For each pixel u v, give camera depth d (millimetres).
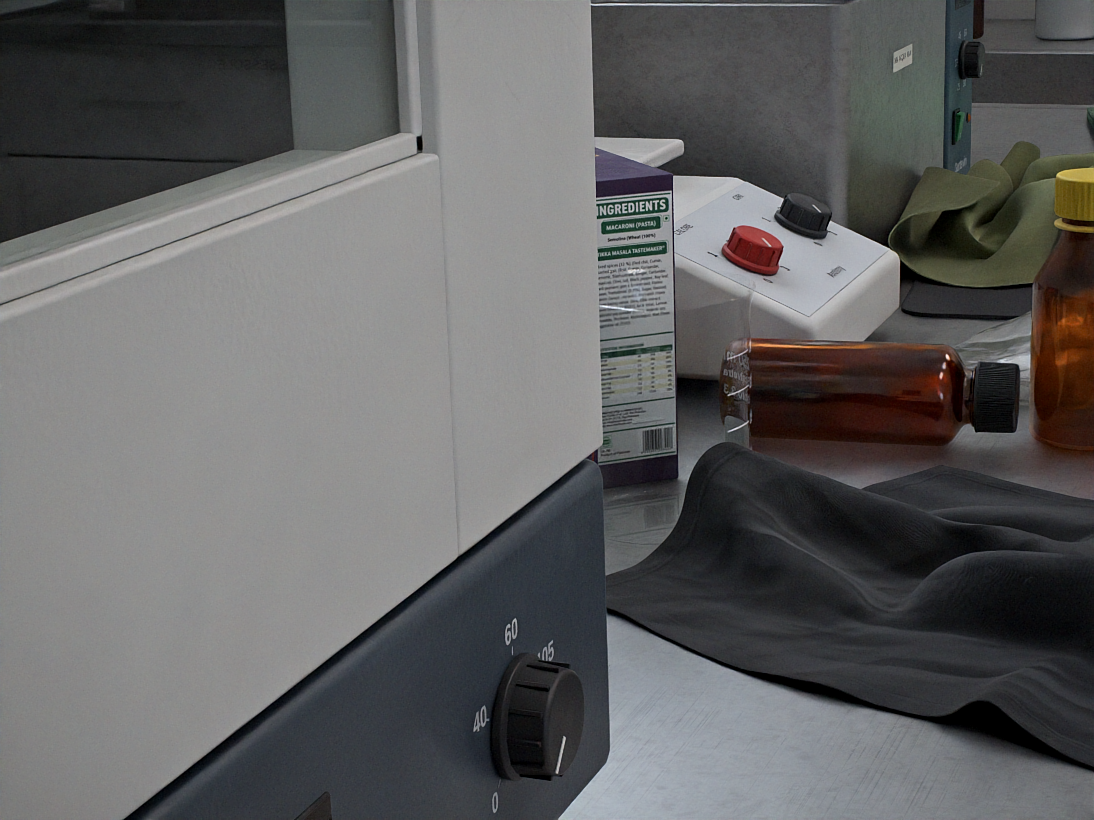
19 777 336
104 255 354
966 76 1457
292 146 534
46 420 335
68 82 553
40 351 333
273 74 530
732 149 1210
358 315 432
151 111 546
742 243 1015
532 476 525
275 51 528
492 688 511
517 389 512
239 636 397
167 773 377
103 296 348
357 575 440
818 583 737
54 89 555
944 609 725
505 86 492
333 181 426
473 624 498
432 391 468
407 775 470
